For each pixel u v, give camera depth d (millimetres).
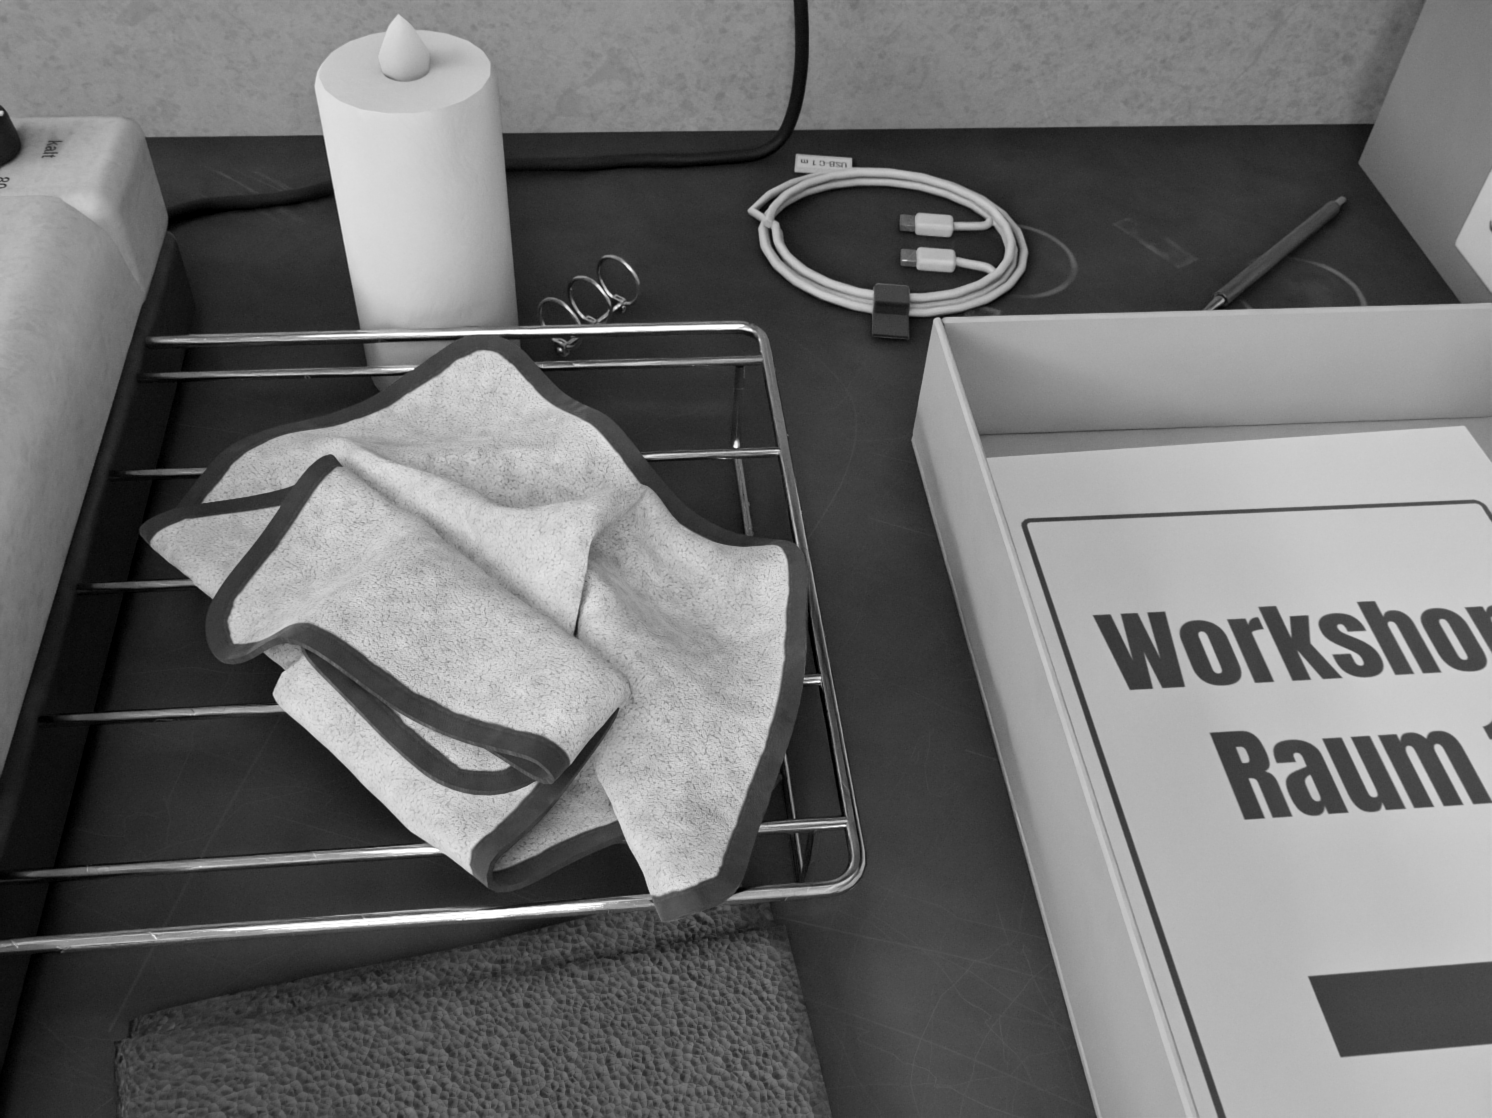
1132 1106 352
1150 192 694
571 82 687
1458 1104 381
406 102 468
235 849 421
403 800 372
